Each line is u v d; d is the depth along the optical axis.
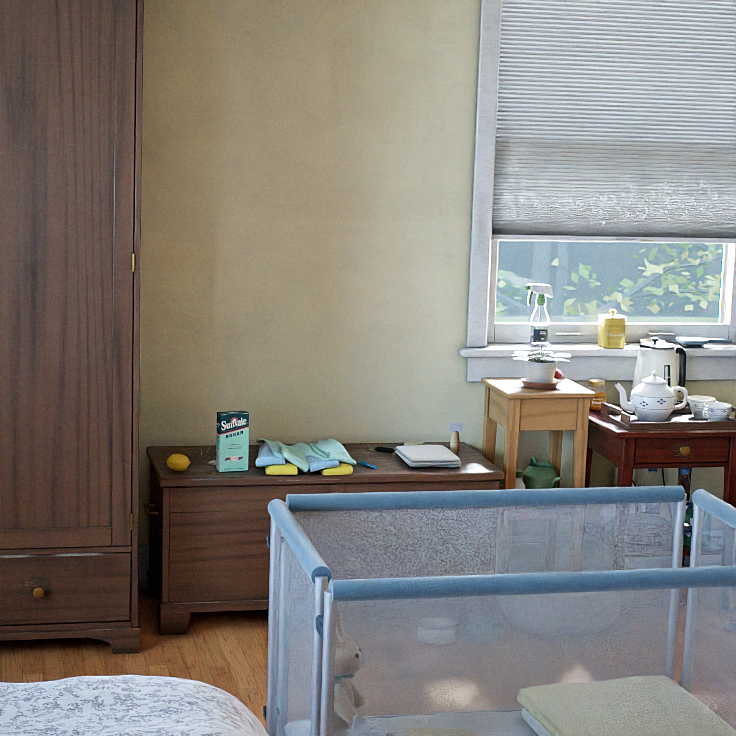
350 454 5.075
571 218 5.349
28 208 4.340
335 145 5.110
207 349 5.130
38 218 4.350
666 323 5.556
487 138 5.196
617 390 5.462
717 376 5.517
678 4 5.302
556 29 5.227
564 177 5.315
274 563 3.526
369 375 5.262
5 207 4.326
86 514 4.516
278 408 5.214
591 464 5.487
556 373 5.223
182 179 5.023
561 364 5.384
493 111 5.185
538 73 5.240
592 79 5.285
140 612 4.967
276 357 5.184
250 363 5.169
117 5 4.296
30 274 4.371
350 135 5.115
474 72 5.168
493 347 5.324
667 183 5.398
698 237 5.453
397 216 5.193
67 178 4.349
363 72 5.090
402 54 5.108
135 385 4.479
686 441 5.049
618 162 5.351
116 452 4.499
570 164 5.317
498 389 5.082
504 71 5.216
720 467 5.595
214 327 5.123
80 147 4.343
